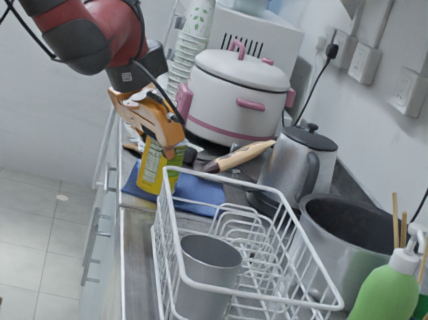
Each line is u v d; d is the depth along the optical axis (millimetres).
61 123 3064
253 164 1560
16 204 2777
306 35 2100
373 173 1429
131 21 1032
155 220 1019
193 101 1587
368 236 1142
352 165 1548
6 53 2915
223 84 1532
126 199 1158
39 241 2537
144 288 891
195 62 1608
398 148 1340
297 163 1252
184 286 791
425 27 1325
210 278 780
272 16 2096
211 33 1854
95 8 980
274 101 1567
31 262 2371
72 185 3144
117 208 1141
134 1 1038
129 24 1024
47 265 2386
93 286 1690
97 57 940
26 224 2636
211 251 858
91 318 1557
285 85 1583
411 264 745
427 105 1257
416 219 1206
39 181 3074
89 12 922
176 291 733
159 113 1073
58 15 887
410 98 1266
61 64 2968
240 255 828
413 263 745
